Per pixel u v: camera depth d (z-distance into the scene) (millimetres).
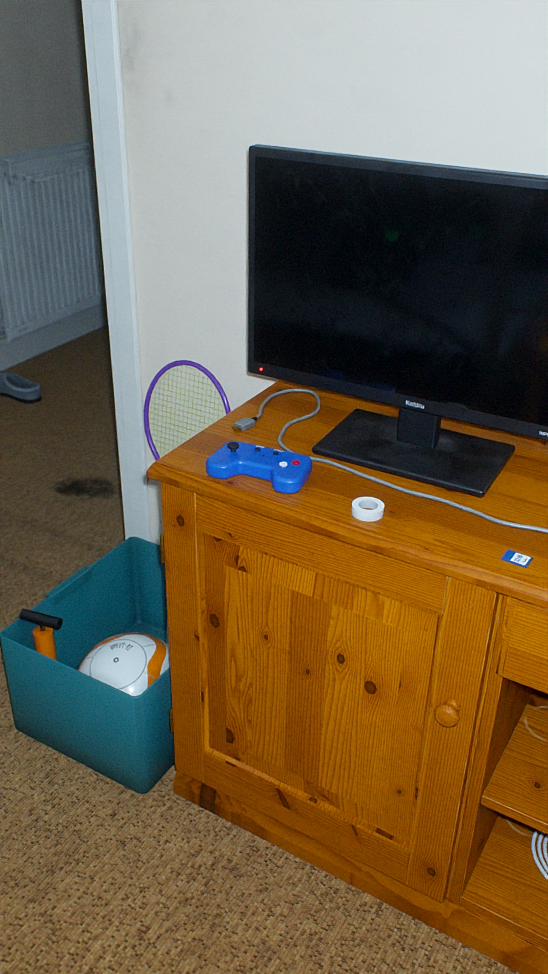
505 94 1217
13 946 1387
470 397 1215
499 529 1140
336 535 1153
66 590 1792
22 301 3188
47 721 1694
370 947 1394
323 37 1311
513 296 1126
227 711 1447
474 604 1100
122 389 1806
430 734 1233
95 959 1370
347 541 1148
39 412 3036
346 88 1325
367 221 1176
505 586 1055
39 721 1709
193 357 1696
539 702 1440
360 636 1225
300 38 1329
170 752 1671
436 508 1182
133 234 1644
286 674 1336
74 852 1532
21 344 3396
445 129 1277
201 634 1397
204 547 1318
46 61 3165
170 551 1348
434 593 1125
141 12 1444
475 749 1231
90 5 1473
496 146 1251
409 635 1181
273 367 1350
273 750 1429
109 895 1463
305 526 1174
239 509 1237
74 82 3304
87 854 1529
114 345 1772
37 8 3071
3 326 3256
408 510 1177
